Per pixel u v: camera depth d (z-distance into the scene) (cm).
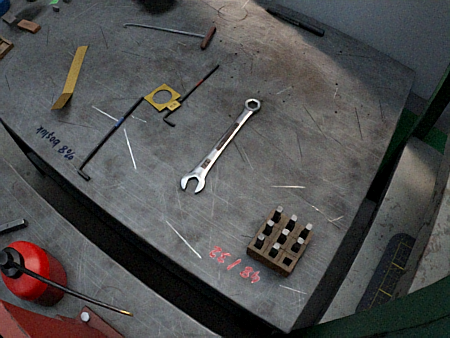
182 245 50.1
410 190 57.9
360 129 60.5
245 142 58.7
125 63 67.7
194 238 50.6
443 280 17.0
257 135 59.5
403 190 57.9
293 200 53.7
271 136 59.4
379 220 55.2
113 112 61.6
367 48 71.4
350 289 49.7
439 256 24.2
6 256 35.4
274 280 47.7
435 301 16.3
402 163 60.6
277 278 47.8
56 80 65.8
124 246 134.9
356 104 63.3
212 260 49.1
